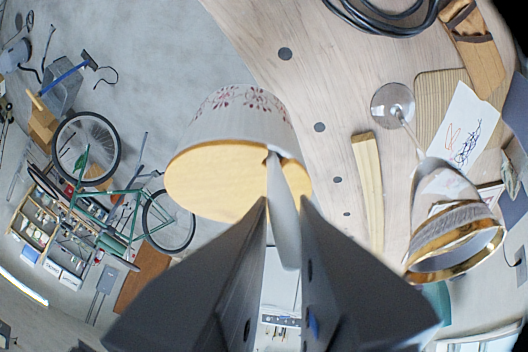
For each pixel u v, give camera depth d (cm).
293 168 11.4
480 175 18.6
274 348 230.3
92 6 69.1
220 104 13.2
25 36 71.9
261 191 13.9
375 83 19.2
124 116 152.6
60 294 257.1
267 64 22.2
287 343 226.8
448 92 13.9
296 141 13.3
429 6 6.8
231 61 99.6
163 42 95.2
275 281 231.7
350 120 24.7
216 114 12.4
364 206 37.6
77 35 87.7
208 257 5.0
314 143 29.9
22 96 150.0
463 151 18.2
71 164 262.5
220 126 11.3
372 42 15.3
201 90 119.7
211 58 100.3
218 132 11.0
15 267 185.0
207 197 15.3
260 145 10.3
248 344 5.8
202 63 103.9
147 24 85.2
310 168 34.2
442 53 10.8
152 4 73.8
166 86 121.8
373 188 30.7
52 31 76.9
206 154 10.9
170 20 82.8
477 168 18.2
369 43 15.5
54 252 273.2
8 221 192.5
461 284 44.4
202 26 84.6
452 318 43.2
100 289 331.8
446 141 19.1
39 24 67.1
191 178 13.1
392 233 42.1
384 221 39.4
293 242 7.8
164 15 80.1
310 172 35.0
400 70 16.2
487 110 10.4
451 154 20.0
